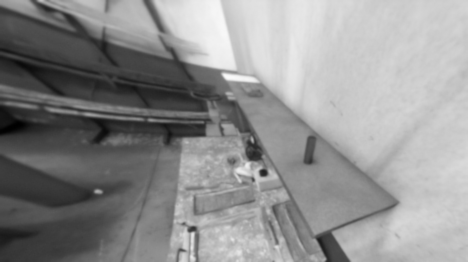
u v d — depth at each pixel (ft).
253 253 1.899
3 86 6.466
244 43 2.839
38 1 5.136
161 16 6.399
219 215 2.248
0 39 5.842
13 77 6.707
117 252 4.278
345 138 1.044
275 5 1.470
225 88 8.406
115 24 5.937
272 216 2.346
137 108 7.424
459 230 0.624
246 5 2.182
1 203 5.000
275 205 2.477
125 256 4.222
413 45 0.610
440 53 0.555
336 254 1.791
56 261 4.081
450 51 0.537
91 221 4.827
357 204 0.754
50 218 4.801
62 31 6.221
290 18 1.296
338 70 0.948
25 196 4.635
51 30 6.187
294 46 1.336
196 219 2.156
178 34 6.741
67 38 6.314
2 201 5.043
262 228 2.075
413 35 0.607
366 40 0.759
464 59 0.516
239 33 2.961
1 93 6.514
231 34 3.672
